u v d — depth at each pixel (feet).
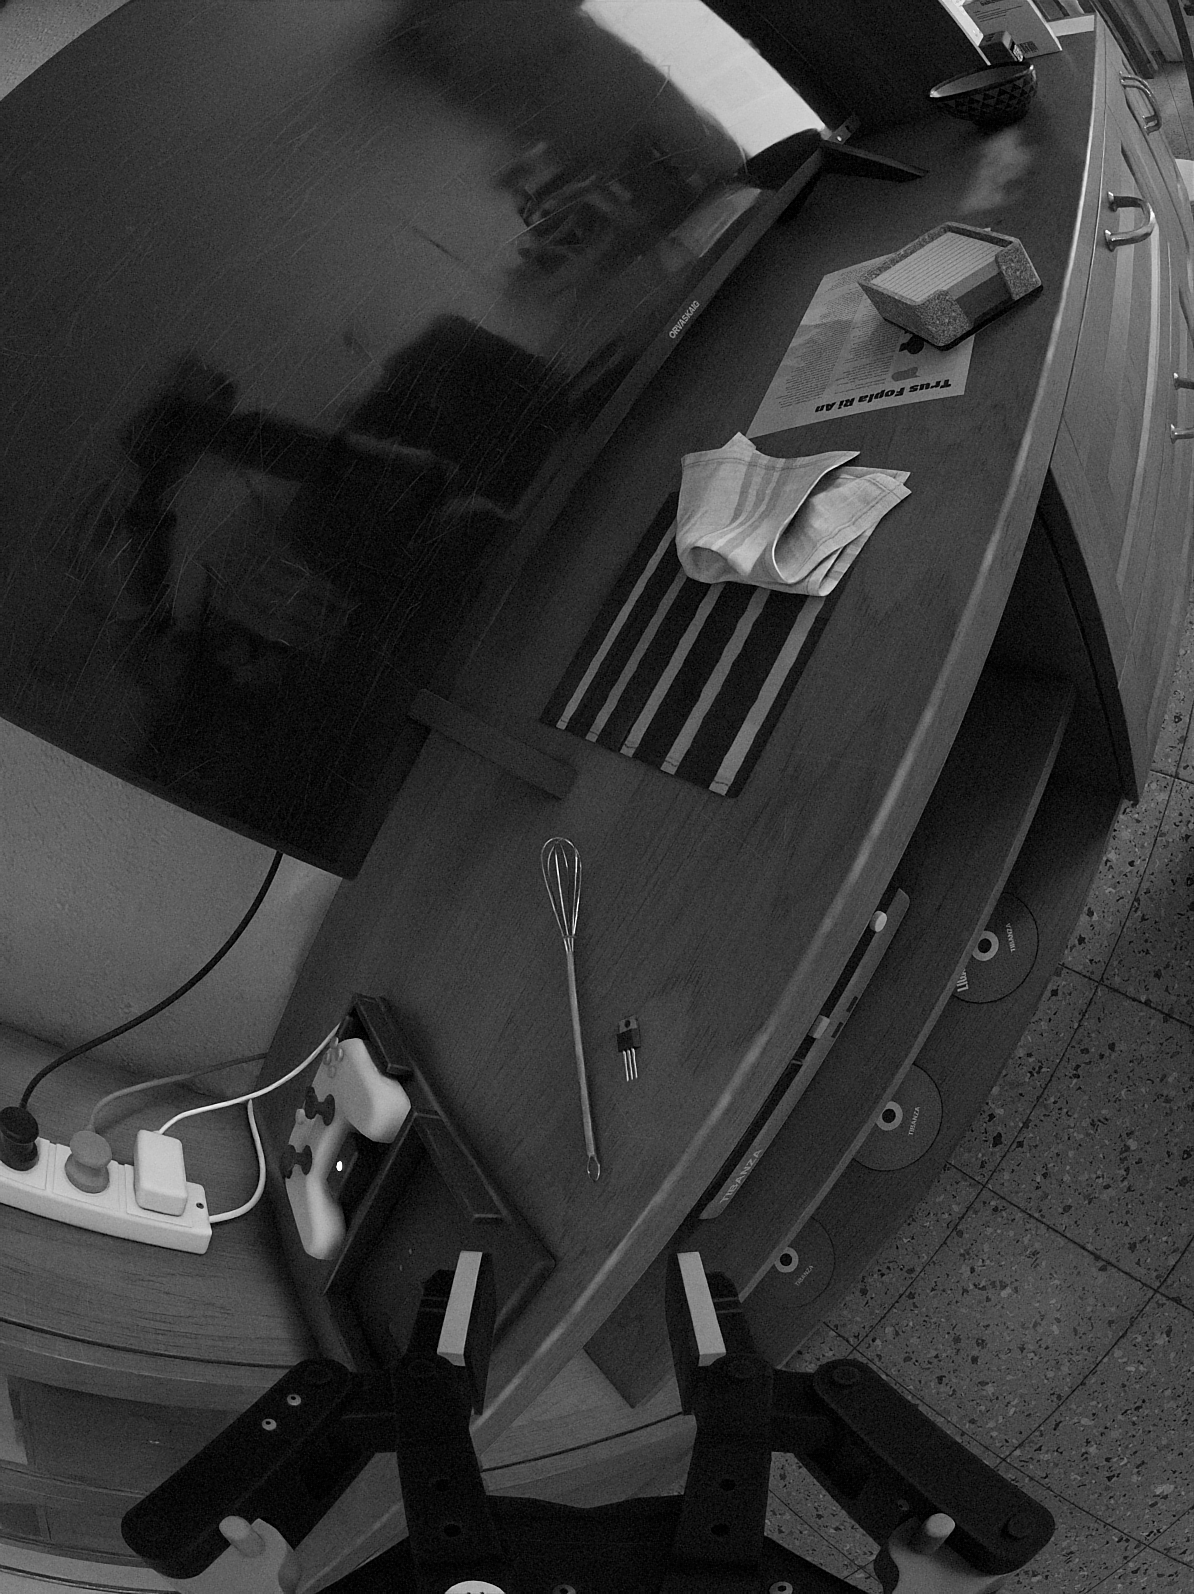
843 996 1.502
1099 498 1.088
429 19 0.728
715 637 1.153
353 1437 0.240
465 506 1.290
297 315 0.958
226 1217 1.336
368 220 0.943
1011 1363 1.417
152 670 1.033
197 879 1.830
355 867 1.382
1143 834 1.933
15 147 0.394
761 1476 0.194
